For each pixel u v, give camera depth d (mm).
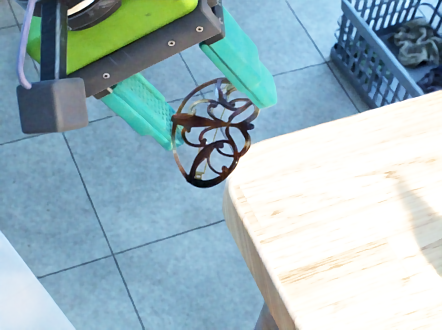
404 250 655
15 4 2025
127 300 1596
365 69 1922
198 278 1644
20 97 386
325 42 2085
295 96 1964
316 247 647
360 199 679
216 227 1720
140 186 1756
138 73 516
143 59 459
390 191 688
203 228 1715
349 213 670
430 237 666
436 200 689
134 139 1828
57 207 1699
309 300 618
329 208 670
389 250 654
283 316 625
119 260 1645
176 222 1715
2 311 597
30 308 601
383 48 1812
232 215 671
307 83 1994
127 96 496
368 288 631
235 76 490
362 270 640
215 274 1654
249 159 689
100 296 1594
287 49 2053
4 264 619
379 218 671
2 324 591
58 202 1707
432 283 641
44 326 594
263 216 657
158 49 454
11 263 620
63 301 1578
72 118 387
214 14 449
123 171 1773
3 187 1711
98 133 1825
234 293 1635
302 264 636
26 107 385
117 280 1619
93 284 1607
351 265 641
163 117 529
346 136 717
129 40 446
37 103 382
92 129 1829
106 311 1577
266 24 2096
